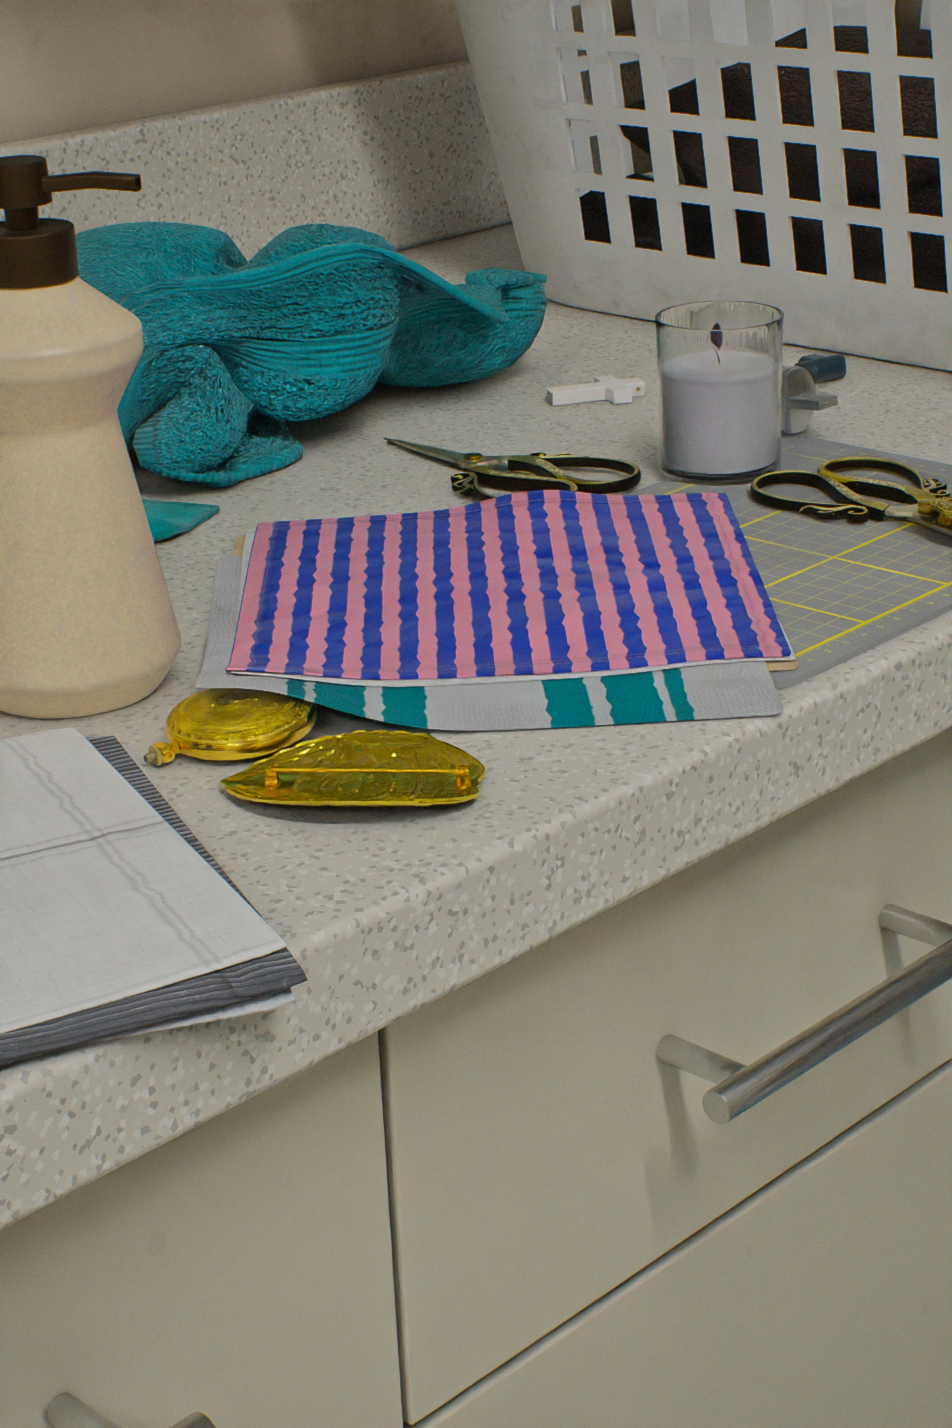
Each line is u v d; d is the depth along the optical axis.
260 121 1.386
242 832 0.731
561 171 1.291
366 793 0.749
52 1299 0.675
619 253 1.288
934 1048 0.990
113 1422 0.675
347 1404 0.777
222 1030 0.648
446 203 1.505
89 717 0.819
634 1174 0.860
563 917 0.741
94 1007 0.624
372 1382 0.783
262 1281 0.735
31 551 0.796
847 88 1.237
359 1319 0.771
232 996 0.630
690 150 1.240
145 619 0.817
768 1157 0.920
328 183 1.433
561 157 1.286
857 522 0.968
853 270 1.248
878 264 1.240
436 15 1.493
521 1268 0.826
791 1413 0.976
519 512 0.985
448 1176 0.787
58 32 1.303
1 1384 0.669
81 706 0.813
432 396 1.177
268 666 0.838
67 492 0.794
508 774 0.762
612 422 1.123
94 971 0.639
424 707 0.808
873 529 0.959
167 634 0.827
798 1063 0.838
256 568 0.940
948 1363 1.062
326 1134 0.740
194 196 1.365
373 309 1.086
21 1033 0.614
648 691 0.814
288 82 1.423
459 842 0.718
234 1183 0.716
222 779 0.758
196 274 1.153
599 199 1.331
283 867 0.707
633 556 0.928
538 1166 0.820
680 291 1.271
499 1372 0.834
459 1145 0.787
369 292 1.081
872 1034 0.953
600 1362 0.872
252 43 1.397
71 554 0.798
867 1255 0.990
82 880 0.689
